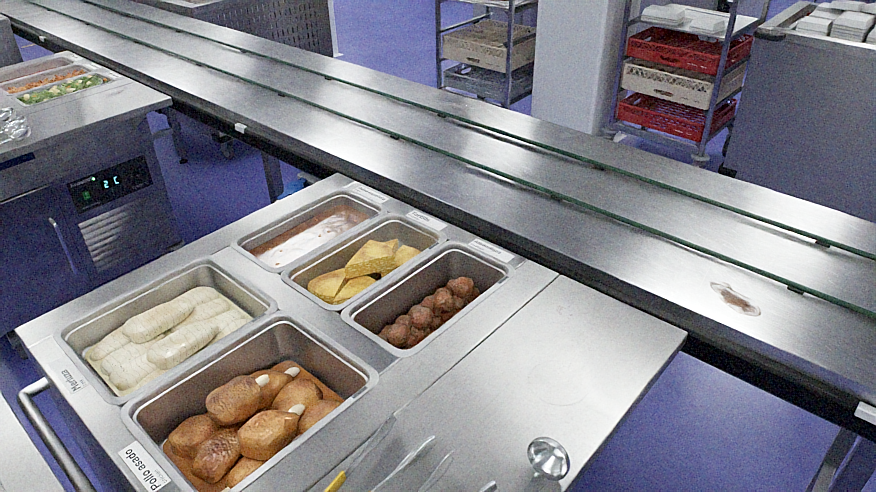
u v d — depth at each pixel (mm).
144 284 1170
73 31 2792
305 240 1348
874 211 2636
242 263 1228
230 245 1286
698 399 2057
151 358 1038
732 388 2093
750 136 2868
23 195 2017
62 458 900
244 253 1251
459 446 855
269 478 816
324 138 1718
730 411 2010
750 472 1814
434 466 828
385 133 1738
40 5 3237
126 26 2830
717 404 2036
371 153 1632
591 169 1535
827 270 1172
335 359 1023
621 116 3408
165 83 2154
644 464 1850
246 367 1066
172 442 939
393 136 1705
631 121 3379
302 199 1437
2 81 2323
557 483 802
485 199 1420
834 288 1125
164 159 3668
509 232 1314
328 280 1225
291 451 850
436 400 925
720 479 1798
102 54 2462
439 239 1281
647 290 1135
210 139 3893
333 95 1997
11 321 2133
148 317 1107
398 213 1371
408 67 4990
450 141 1685
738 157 2952
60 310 1113
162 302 1198
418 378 963
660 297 1121
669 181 1478
